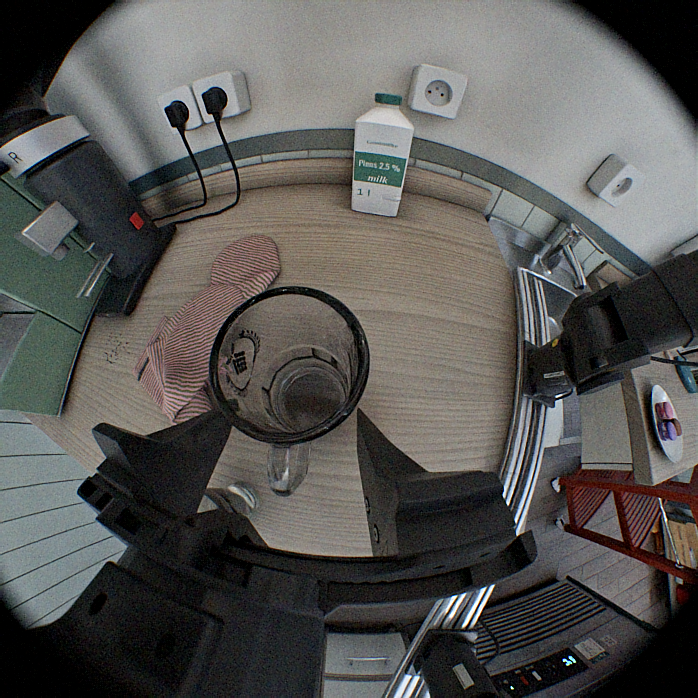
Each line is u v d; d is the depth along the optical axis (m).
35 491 0.184
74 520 0.259
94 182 0.110
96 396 0.203
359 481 0.194
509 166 0.232
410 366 0.234
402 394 0.224
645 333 0.057
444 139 0.232
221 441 0.108
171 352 0.216
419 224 0.315
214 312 0.245
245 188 0.354
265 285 0.255
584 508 0.626
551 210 0.267
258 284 0.251
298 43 0.104
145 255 0.256
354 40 0.102
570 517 0.650
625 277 0.288
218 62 0.111
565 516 0.775
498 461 0.196
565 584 0.503
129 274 0.249
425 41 0.093
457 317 0.256
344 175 0.334
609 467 0.247
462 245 0.304
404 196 0.346
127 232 0.198
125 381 0.217
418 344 0.242
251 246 0.288
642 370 0.236
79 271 0.193
